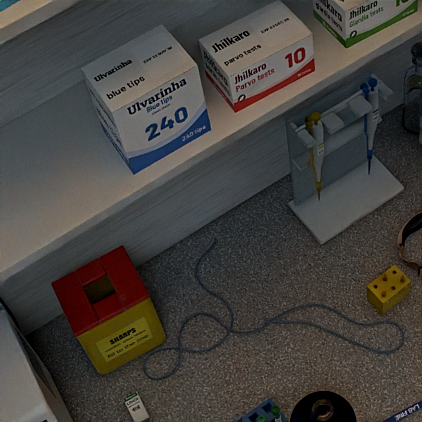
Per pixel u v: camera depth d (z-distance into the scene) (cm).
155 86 106.6
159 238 167.7
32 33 116.8
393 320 154.6
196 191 164.0
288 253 166.2
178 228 169.1
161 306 163.6
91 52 125.4
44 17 86.3
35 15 85.5
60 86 126.5
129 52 111.0
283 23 117.8
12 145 122.4
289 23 117.6
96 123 122.3
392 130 179.8
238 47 116.3
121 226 158.3
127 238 161.9
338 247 165.3
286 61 117.2
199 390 152.5
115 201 113.7
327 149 158.1
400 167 174.0
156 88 106.7
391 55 169.6
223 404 150.2
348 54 122.9
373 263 162.1
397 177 172.6
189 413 150.2
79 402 154.4
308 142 146.9
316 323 156.7
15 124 124.8
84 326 142.5
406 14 125.2
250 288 163.0
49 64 122.4
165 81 106.9
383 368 149.5
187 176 159.3
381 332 153.6
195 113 114.1
